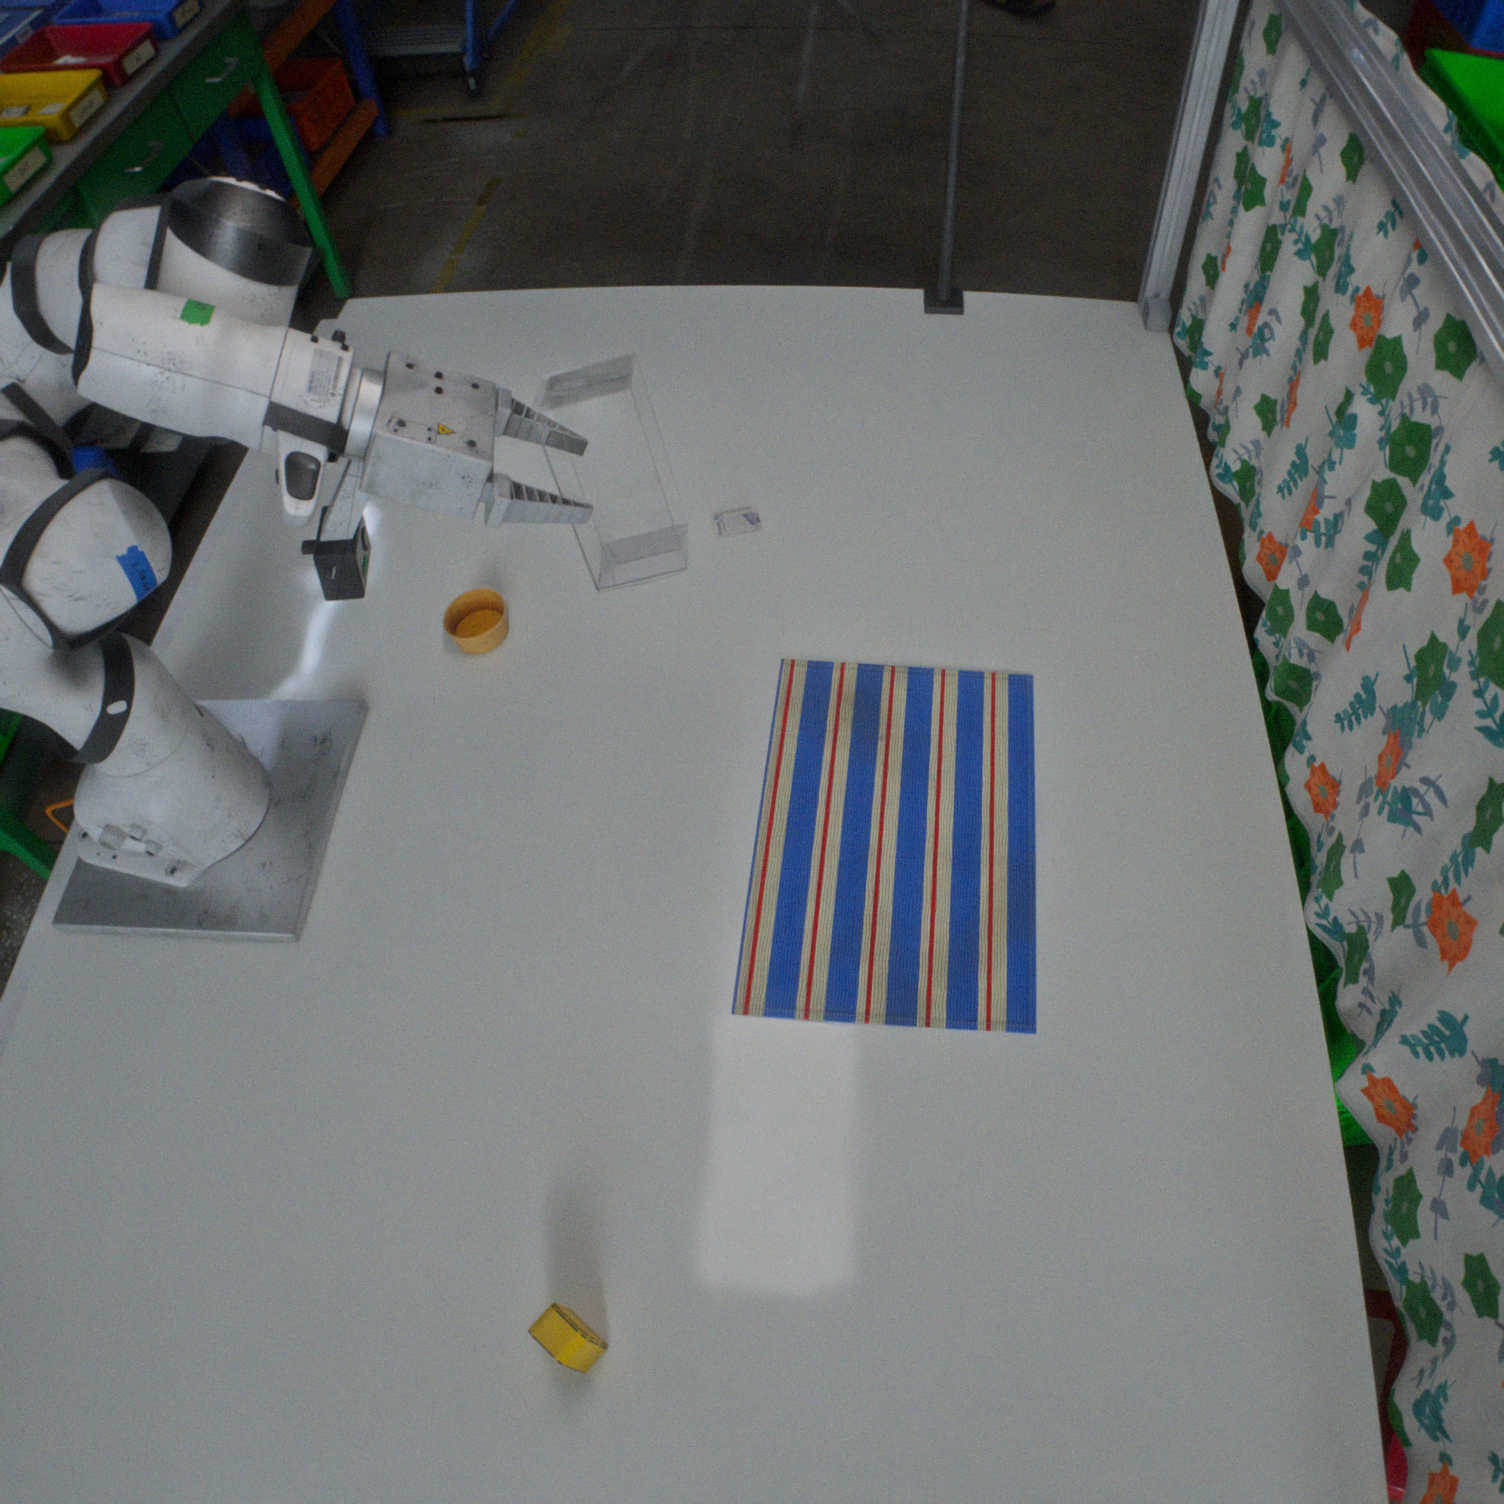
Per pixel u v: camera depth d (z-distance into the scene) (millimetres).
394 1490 753
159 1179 862
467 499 727
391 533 1264
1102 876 1058
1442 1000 773
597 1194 884
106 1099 894
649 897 1027
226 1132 888
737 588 1230
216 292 653
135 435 2195
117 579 755
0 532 708
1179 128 1298
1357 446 949
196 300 651
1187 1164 916
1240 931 1033
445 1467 765
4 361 828
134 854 997
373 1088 918
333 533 761
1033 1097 943
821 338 1485
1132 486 1348
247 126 2772
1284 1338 842
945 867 1052
